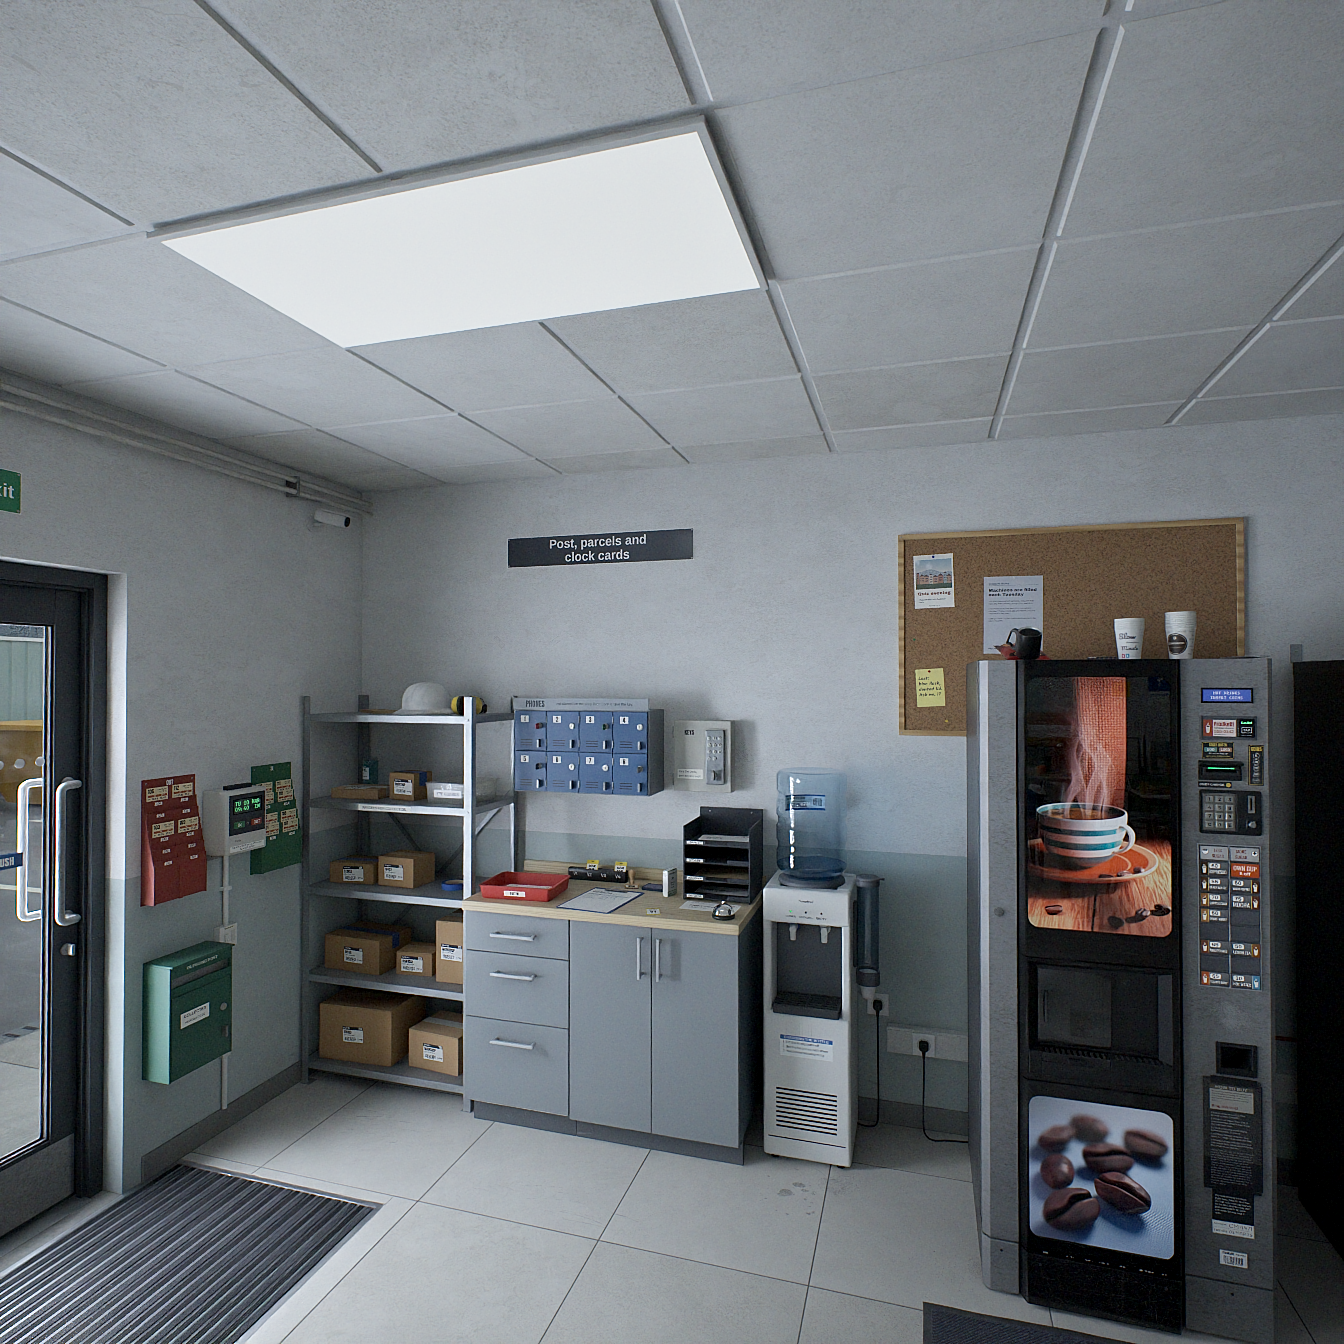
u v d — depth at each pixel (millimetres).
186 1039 2896
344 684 3882
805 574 3368
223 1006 3045
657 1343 2165
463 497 3845
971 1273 2420
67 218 1641
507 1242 2555
